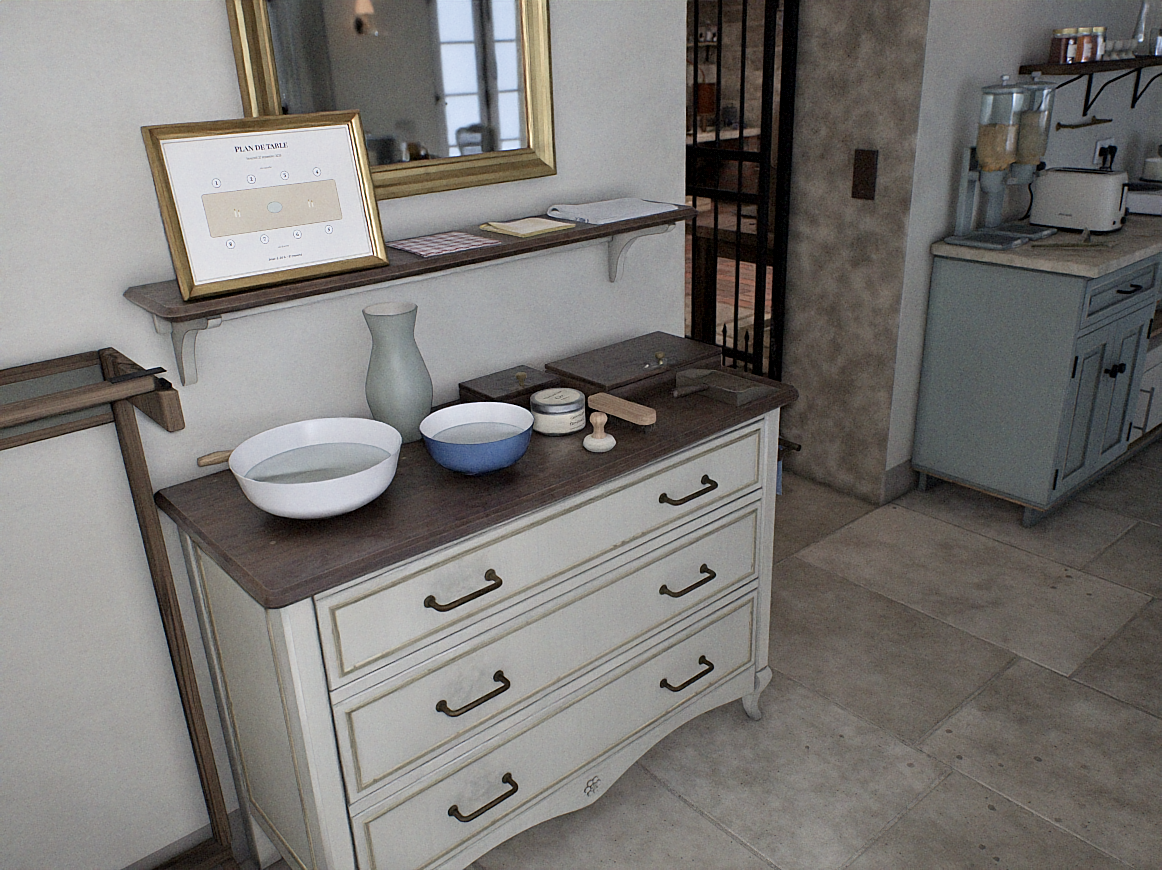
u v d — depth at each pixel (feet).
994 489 10.520
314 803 4.981
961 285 10.160
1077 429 10.154
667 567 6.342
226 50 5.060
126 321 5.100
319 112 4.952
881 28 9.471
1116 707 7.679
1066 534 10.295
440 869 5.695
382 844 5.330
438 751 5.419
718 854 6.445
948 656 8.377
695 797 6.934
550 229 6.068
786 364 11.568
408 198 6.000
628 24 6.765
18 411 3.987
